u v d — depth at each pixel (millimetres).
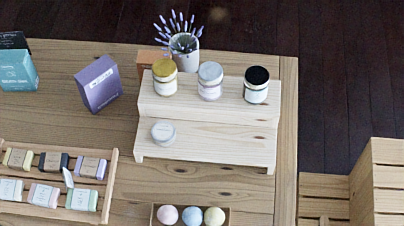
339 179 1987
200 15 2910
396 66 2733
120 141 1544
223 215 1375
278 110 1437
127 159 1512
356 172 1871
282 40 2817
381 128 2529
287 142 1543
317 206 1929
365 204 1694
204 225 1407
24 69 1530
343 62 2742
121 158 1514
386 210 1576
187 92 1467
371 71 2713
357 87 2658
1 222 1402
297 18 2903
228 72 1676
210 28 2859
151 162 1508
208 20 2890
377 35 2847
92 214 1400
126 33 2842
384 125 2538
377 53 2778
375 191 1611
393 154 1680
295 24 2879
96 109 1578
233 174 1489
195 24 2874
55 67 1688
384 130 2523
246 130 1484
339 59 2753
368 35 2845
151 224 1398
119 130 1563
